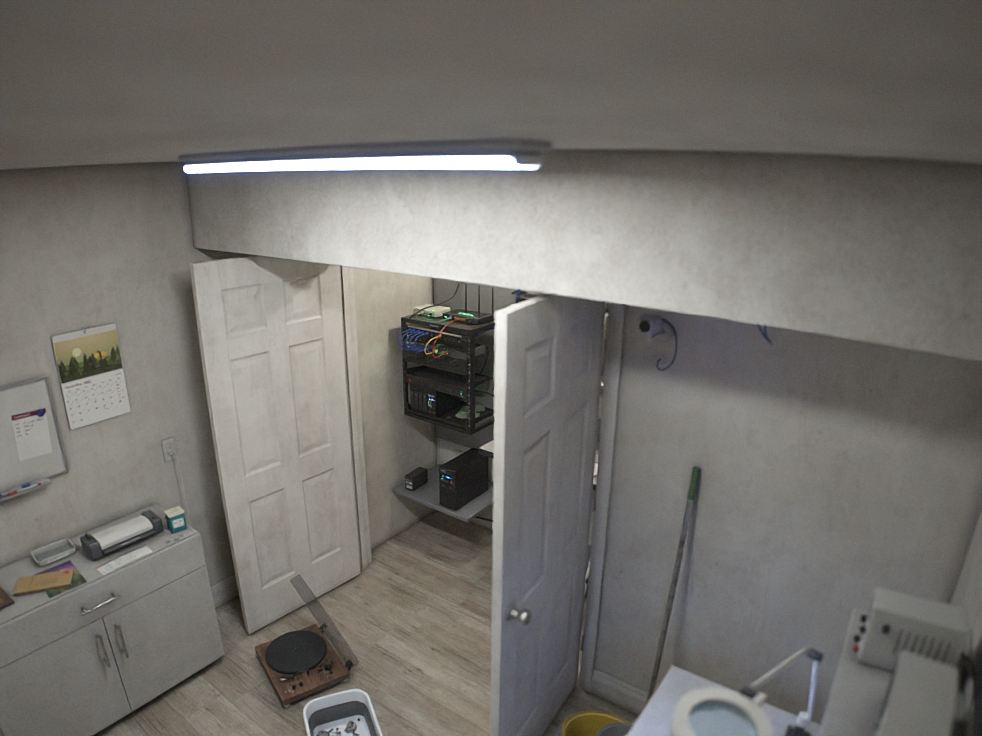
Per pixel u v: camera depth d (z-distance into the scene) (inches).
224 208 105.28
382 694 111.45
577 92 16.33
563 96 17.33
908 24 7.07
